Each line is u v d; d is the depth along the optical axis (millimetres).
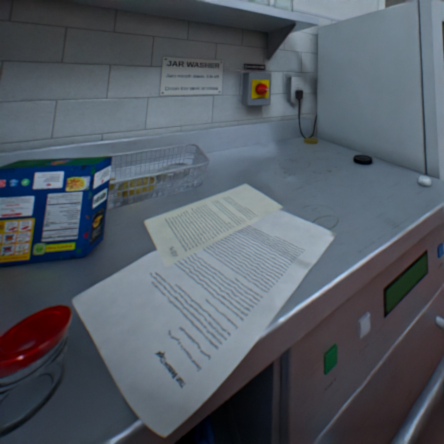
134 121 694
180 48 786
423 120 688
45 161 348
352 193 524
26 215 319
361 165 700
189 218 421
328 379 321
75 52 629
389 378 400
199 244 354
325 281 293
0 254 309
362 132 861
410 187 559
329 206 469
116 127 668
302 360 300
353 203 482
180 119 769
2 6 558
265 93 876
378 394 381
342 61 976
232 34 902
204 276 297
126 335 228
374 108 826
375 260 342
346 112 935
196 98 804
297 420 288
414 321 461
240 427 354
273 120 980
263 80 896
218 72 855
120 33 691
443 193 531
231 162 710
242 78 912
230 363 206
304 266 313
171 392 186
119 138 670
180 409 174
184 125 775
